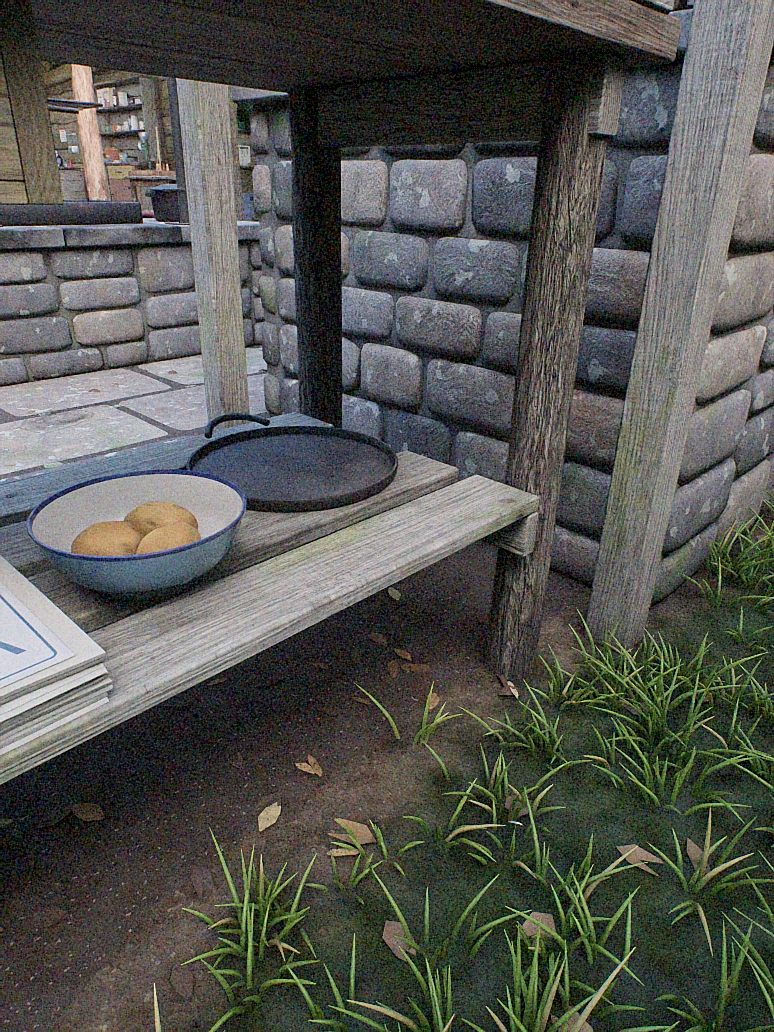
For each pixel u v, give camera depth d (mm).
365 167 1310
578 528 1207
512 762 848
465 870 712
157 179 6952
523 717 901
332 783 813
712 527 1261
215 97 1397
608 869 678
